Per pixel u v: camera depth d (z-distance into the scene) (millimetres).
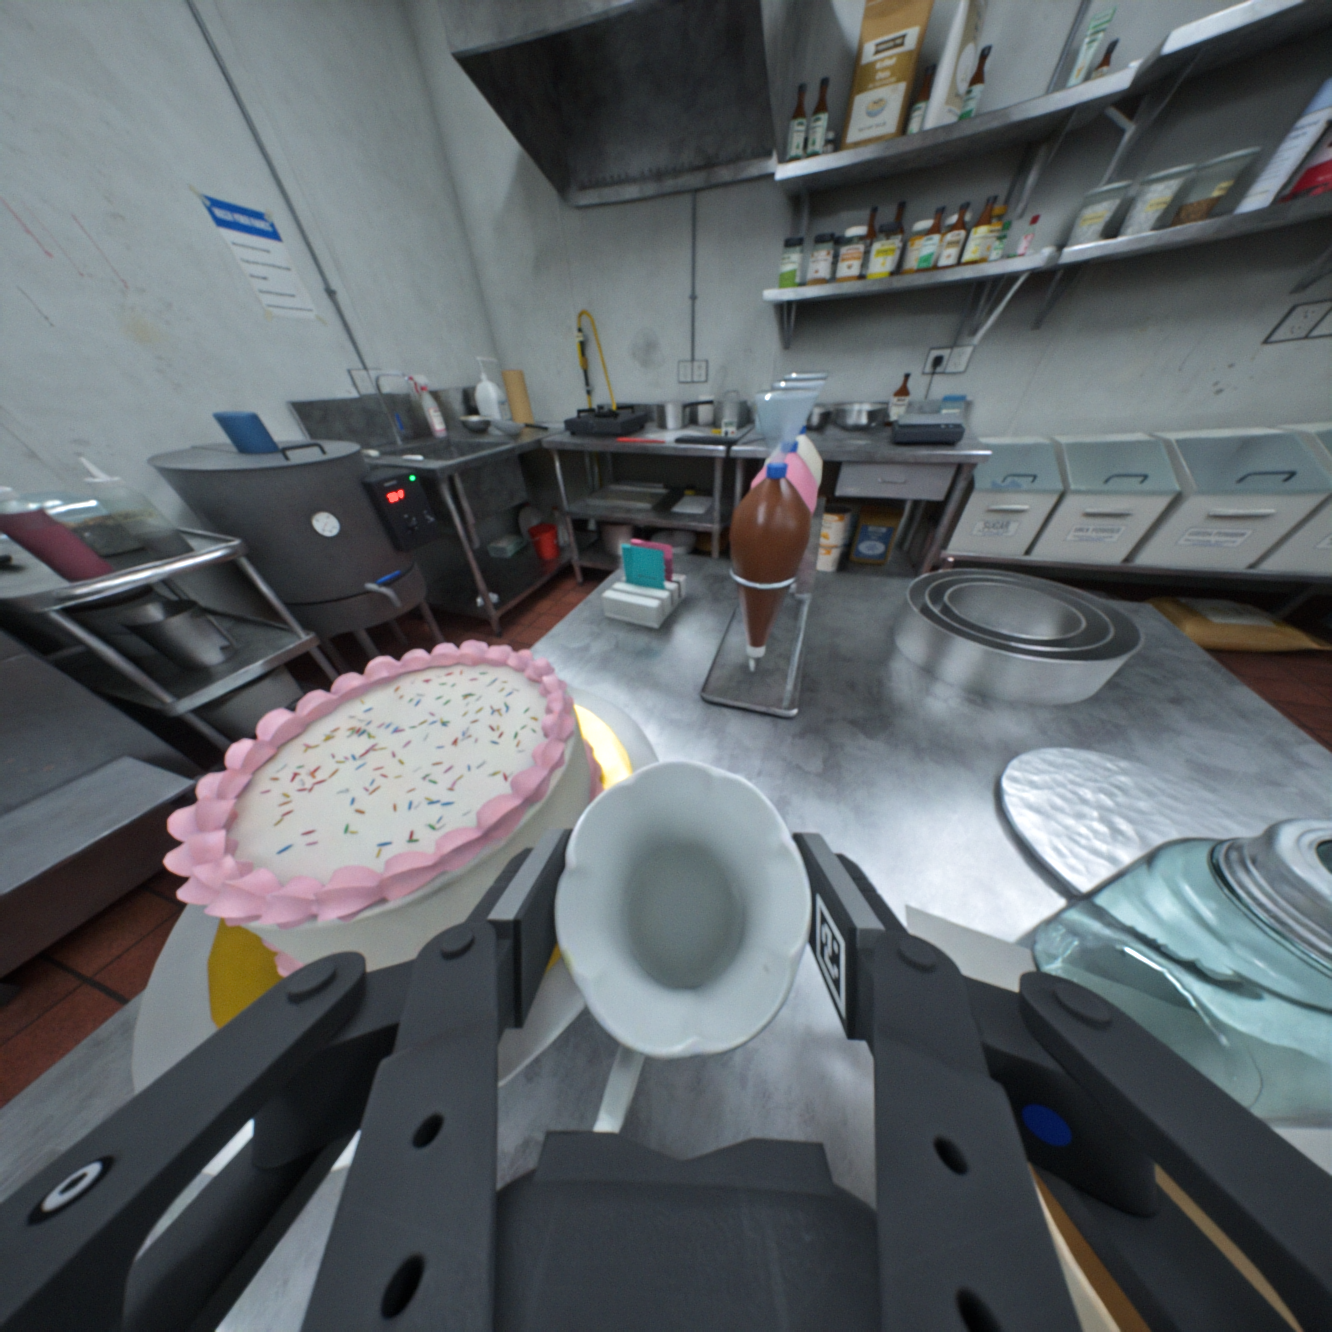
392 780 221
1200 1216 202
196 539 1279
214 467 1293
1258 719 496
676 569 871
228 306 1612
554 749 224
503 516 3017
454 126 2174
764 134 1791
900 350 2033
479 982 63
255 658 1356
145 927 1195
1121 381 1877
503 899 82
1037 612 610
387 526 1646
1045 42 1539
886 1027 57
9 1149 273
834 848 380
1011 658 495
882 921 82
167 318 1497
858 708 523
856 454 1725
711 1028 84
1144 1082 53
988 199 1591
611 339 2434
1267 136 1526
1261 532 1630
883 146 1559
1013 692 517
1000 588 629
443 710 264
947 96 1477
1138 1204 57
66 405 1361
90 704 1041
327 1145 62
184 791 1017
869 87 1584
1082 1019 59
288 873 185
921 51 1611
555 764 223
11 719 963
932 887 353
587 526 3266
